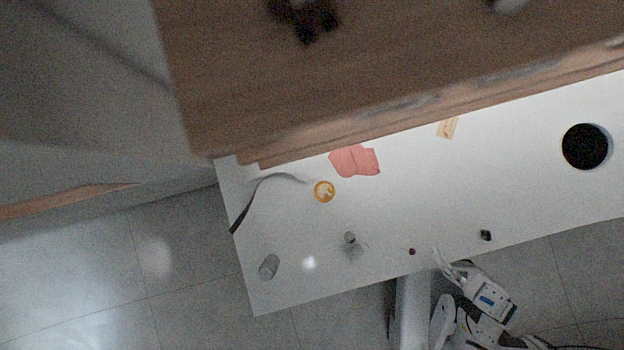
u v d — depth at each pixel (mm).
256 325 2332
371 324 2333
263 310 1421
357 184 1433
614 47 818
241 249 1427
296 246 1427
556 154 1436
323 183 1324
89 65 715
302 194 1432
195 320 2332
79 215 1897
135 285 2337
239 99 511
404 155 1436
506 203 1432
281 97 511
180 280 2338
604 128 1438
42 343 2328
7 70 519
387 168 1435
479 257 2343
